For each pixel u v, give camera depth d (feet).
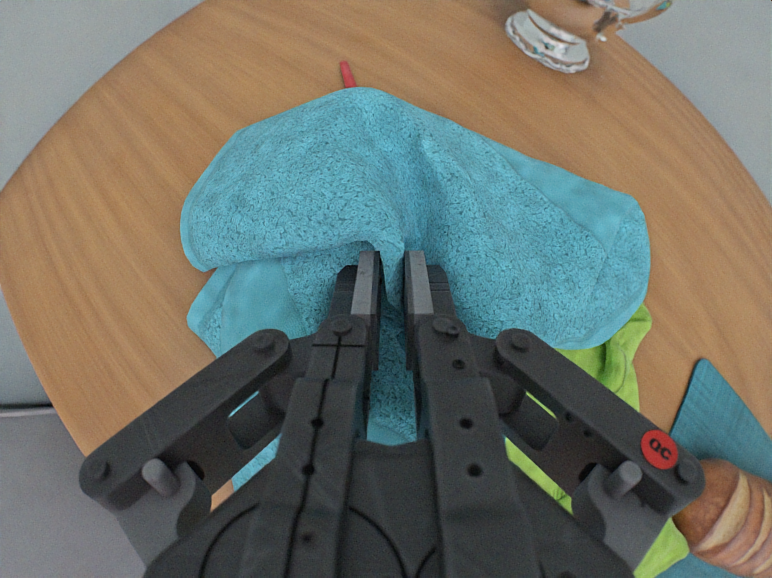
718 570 0.408
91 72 0.618
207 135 0.582
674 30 0.618
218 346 0.422
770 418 0.504
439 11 0.687
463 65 0.644
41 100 0.539
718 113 0.692
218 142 0.579
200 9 0.676
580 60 0.642
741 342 0.544
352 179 0.353
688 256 0.578
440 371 0.236
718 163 0.653
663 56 0.719
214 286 0.481
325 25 0.658
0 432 0.816
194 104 0.599
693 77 0.684
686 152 0.645
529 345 0.245
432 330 0.271
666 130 0.654
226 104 0.599
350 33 0.653
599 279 0.455
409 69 0.633
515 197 0.452
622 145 0.626
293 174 0.364
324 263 0.397
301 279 0.381
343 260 0.407
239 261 0.413
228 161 0.463
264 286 0.386
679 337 0.539
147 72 0.622
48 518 0.759
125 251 0.529
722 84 0.610
